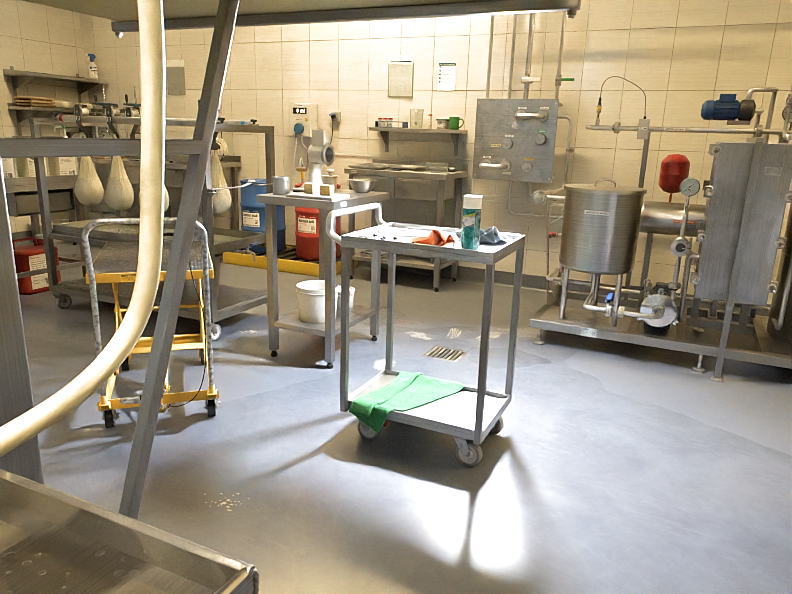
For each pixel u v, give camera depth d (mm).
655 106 4276
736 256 3007
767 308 3640
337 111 5323
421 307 4325
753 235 3035
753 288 3086
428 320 4029
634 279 4588
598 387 3034
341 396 2372
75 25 6287
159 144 670
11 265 666
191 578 477
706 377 3211
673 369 3307
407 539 1852
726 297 3147
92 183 3774
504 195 4864
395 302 4430
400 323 3946
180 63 5915
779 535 1934
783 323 3341
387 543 1831
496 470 2250
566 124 4550
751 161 2970
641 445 2471
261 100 5626
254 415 2617
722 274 3131
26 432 592
